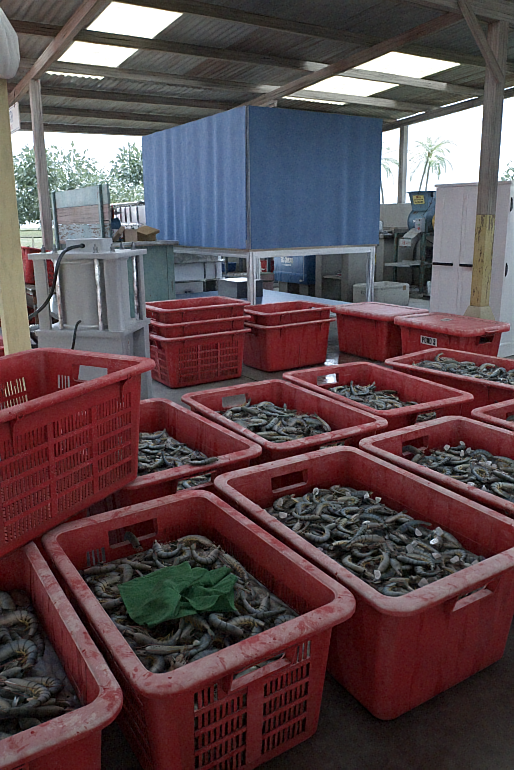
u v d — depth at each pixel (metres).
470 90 7.735
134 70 6.344
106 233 4.918
